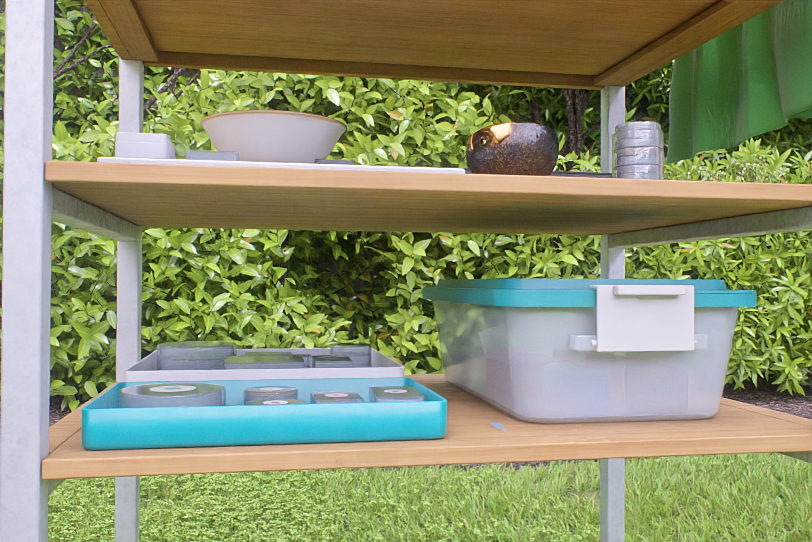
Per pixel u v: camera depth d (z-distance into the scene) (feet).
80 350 7.248
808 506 4.667
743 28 2.439
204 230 8.026
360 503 4.592
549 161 1.916
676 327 1.842
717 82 2.594
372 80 8.590
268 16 2.324
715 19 2.239
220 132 2.324
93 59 9.107
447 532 3.970
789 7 2.228
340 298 10.105
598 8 2.242
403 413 1.673
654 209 2.003
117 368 2.664
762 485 5.078
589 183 1.693
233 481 4.924
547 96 9.951
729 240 8.644
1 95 8.478
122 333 2.668
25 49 1.491
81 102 8.882
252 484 4.719
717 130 2.604
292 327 9.439
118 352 2.664
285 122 2.268
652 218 2.274
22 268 1.485
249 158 2.337
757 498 4.778
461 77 2.920
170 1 2.204
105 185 1.565
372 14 2.302
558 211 2.072
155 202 1.892
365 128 8.674
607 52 2.667
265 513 4.315
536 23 2.374
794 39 2.192
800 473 5.205
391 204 1.911
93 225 1.967
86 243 7.305
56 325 7.603
